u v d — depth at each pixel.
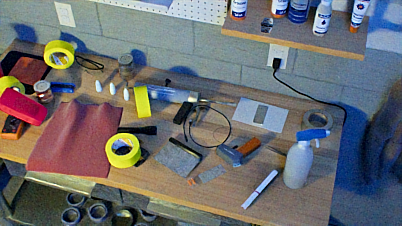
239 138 1.949
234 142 1.937
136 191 1.831
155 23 2.012
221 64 2.075
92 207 2.496
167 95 2.033
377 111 2.015
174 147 1.912
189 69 2.153
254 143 1.891
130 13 2.011
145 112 1.951
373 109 2.014
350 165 2.315
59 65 2.185
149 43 2.106
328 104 2.025
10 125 1.946
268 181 1.810
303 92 2.057
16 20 2.244
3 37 2.360
